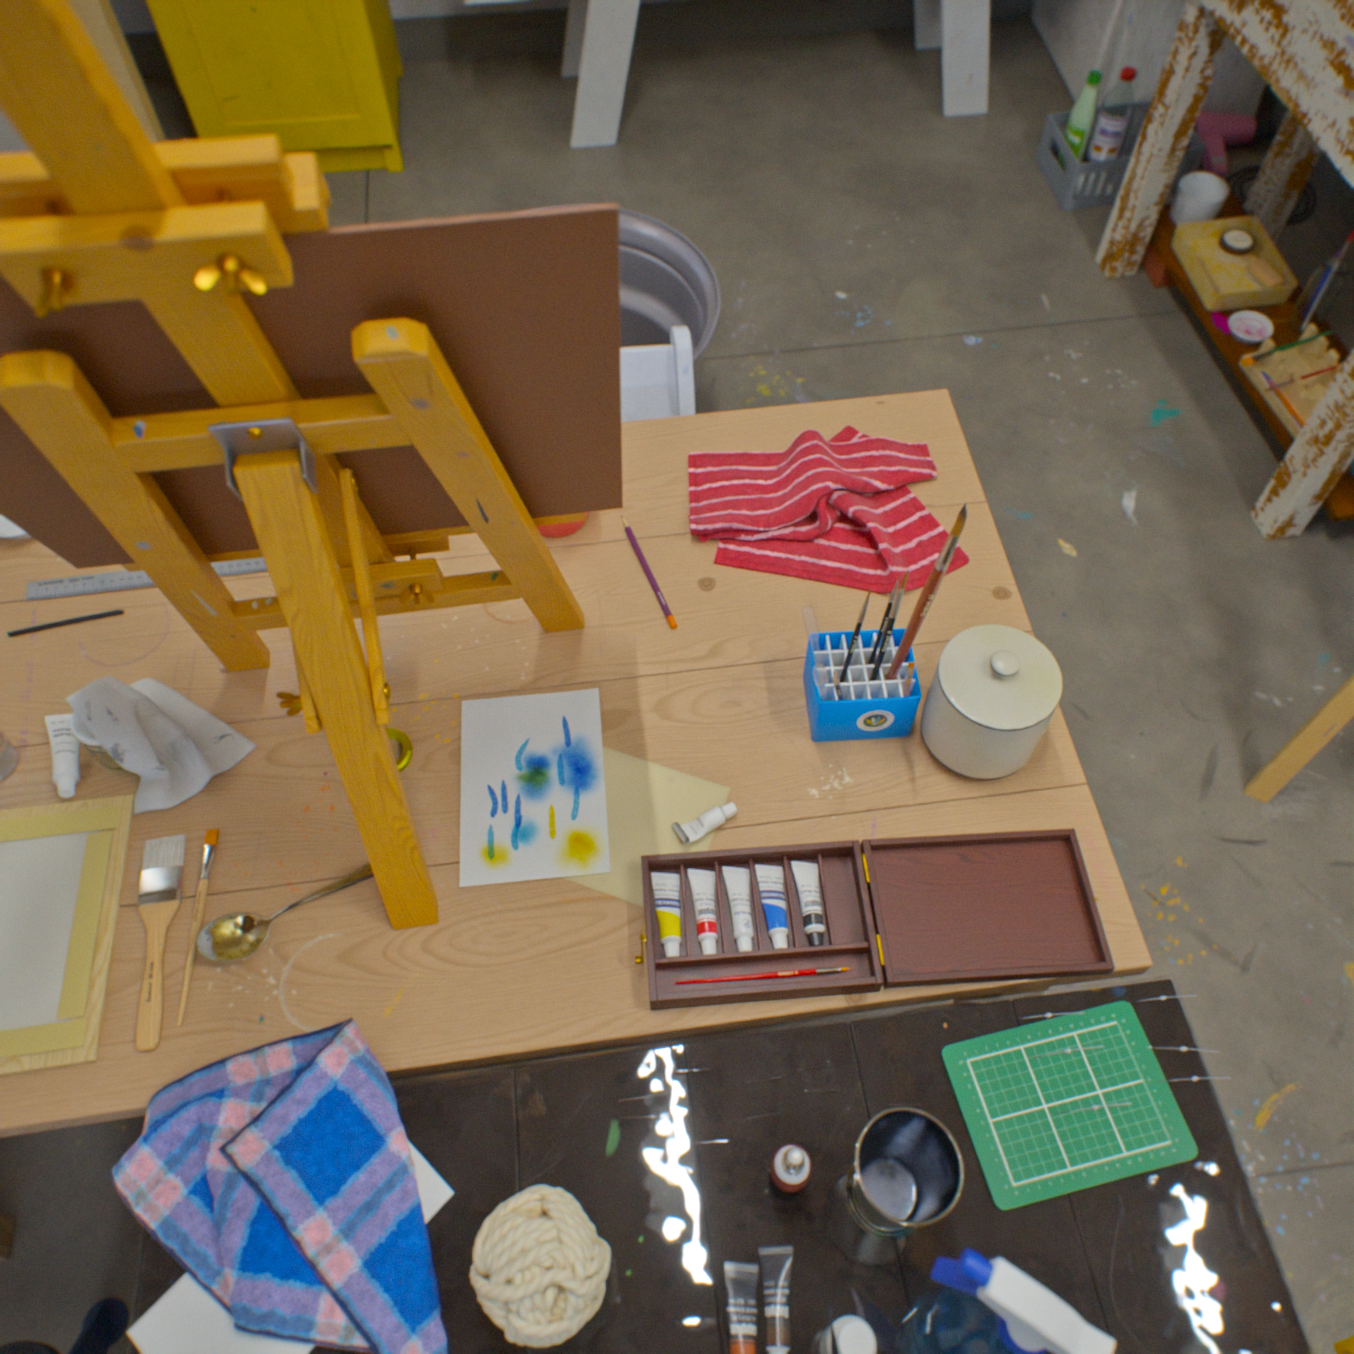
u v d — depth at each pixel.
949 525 1.323
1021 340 2.577
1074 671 2.106
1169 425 2.438
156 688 1.195
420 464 0.891
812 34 3.233
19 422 0.677
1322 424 2.060
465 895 1.079
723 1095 0.959
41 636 1.234
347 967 1.042
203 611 1.023
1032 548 2.260
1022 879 1.083
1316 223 2.793
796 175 2.895
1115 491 2.339
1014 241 2.760
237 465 0.738
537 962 1.045
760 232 2.776
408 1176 0.912
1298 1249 1.602
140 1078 0.990
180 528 0.872
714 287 1.987
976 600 1.266
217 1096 0.935
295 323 0.687
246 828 1.115
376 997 1.027
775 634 1.240
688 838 1.094
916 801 1.134
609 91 2.845
